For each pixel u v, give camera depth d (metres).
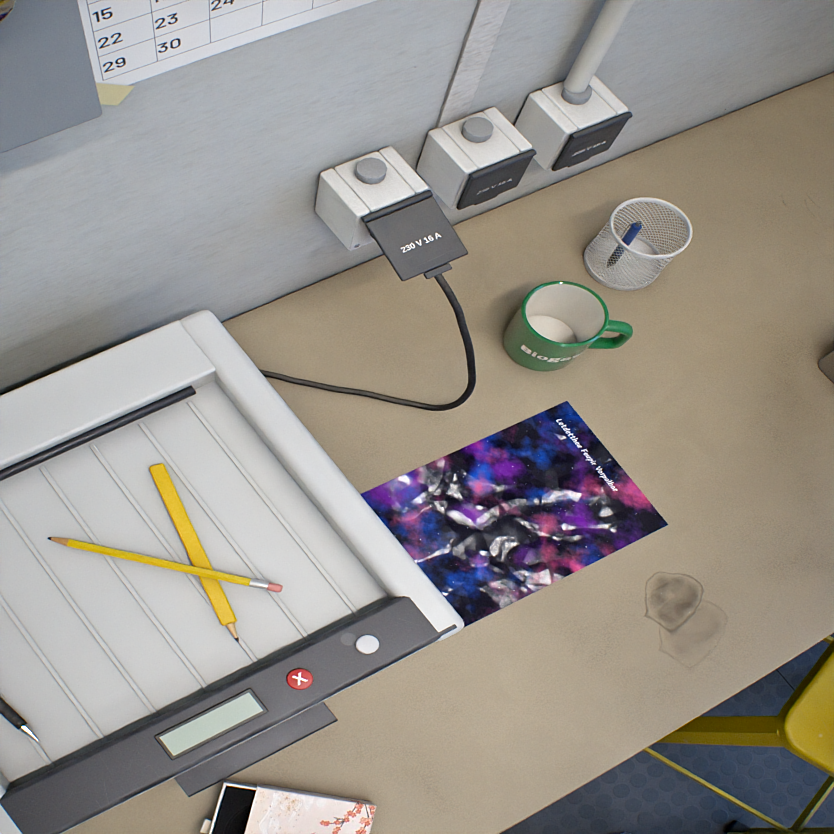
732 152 1.260
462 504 1.066
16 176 0.656
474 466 1.082
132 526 0.831
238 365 0.857
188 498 0.844
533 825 1.669
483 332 1.135
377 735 0.980
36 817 0.721
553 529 1.069
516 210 1.192
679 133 1.260
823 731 1.133
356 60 0.732
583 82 0.903
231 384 0.852
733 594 1.071
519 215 1.190
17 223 0.711
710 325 1.173
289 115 0.760
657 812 1.700
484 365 1.122
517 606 1.039
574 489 1.087
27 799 0.724
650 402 1.132
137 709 0.784
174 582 0.820
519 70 0.878
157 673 0.795
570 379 1.129
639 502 1.091
